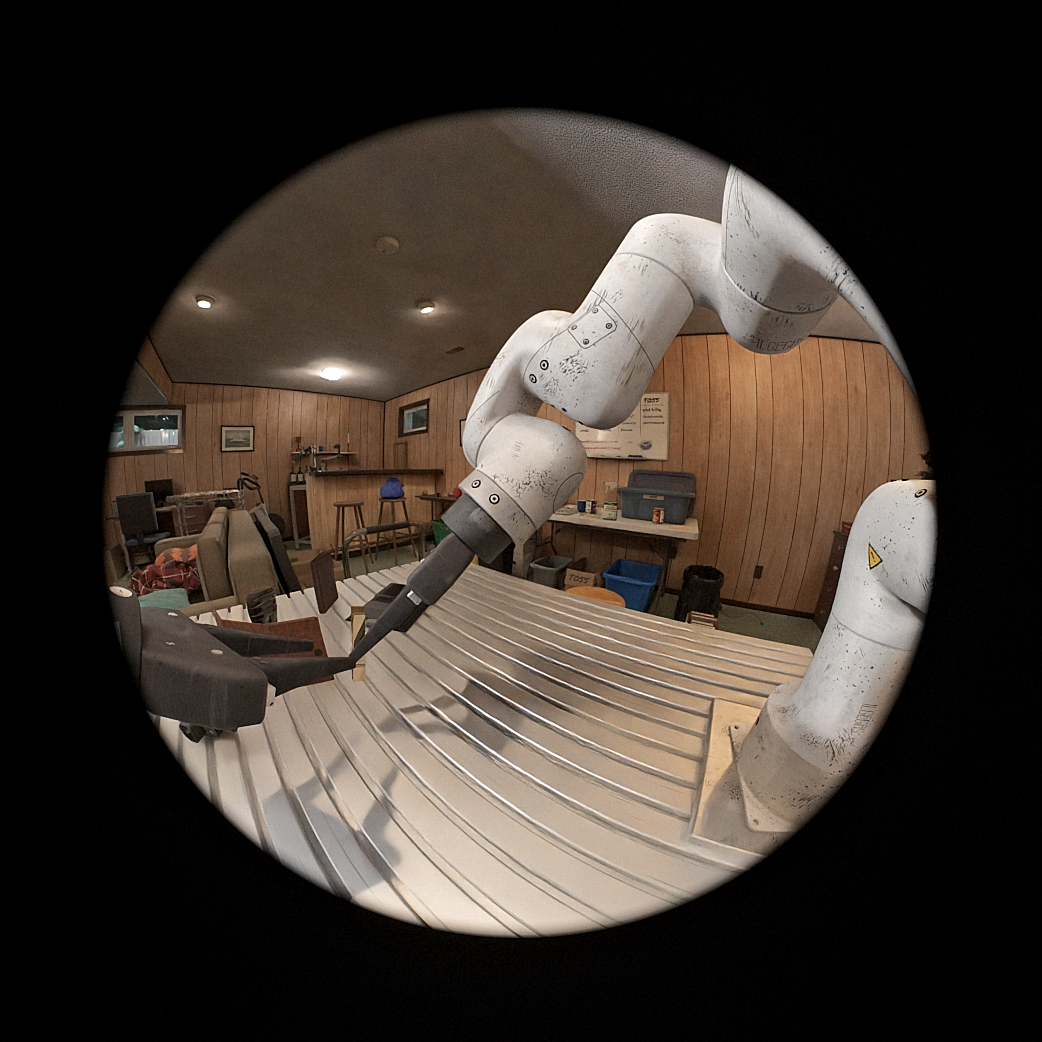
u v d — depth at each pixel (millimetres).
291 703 250
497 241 1111
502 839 139
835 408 1313
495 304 1796
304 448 3614
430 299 1674
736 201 57
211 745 150
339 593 561
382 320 1893
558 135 471
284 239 780
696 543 2171
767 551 1812
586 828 147
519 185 728
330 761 184
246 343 1684
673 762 201
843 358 1175
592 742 241
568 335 175
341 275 1219
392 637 421
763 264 74
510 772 215
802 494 1591
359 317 1781
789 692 170
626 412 196
